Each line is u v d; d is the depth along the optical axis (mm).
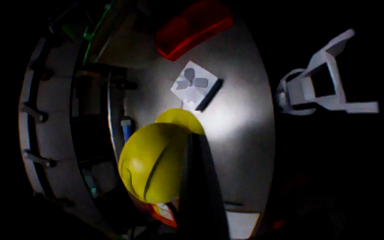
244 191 232
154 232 2558
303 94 230
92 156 1903
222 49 221
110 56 194
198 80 211
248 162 224
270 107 192
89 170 8811
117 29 130
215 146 258
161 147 179
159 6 271
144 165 159
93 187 7898
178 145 212
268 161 202
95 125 2106
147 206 420
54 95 328
